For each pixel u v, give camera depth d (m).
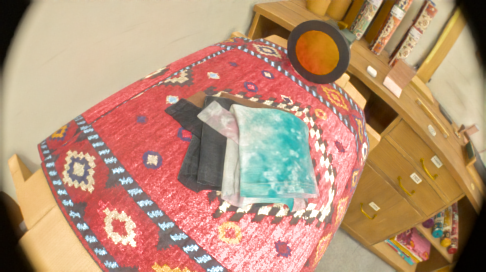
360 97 0.617
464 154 0.651
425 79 0.898
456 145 0.683
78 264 0.187
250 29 0.862
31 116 0.323
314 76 0.528
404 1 0.629
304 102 0.489
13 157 0.292
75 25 0.310
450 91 0.833
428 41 0.805
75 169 0.263
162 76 0.474
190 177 0.309
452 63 0.751
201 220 0.280
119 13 0.388
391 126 0.701
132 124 0.342
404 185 0.767
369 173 0.865
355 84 1.239
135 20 0.442
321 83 0.526
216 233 0.274
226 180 0.311
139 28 0.470
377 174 0.839
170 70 0.495
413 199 0.760
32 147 0.360
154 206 0.272
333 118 0.492
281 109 0.429
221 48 0.597
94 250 0.206
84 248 0.204
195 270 0.236
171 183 0.299
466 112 0.794
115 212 0.248
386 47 1.004
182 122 0.364
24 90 0.275
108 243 0.220
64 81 0.370
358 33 0.865
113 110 0.370
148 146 0.322
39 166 0.406
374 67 0.751
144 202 0.270
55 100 0.372
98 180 0.264
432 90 0.922
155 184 0.291
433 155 0.620
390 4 0.761
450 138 0.689
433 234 0.769
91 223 0.226
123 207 0.256
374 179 0.861
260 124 0.377
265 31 0.942
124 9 0.392
